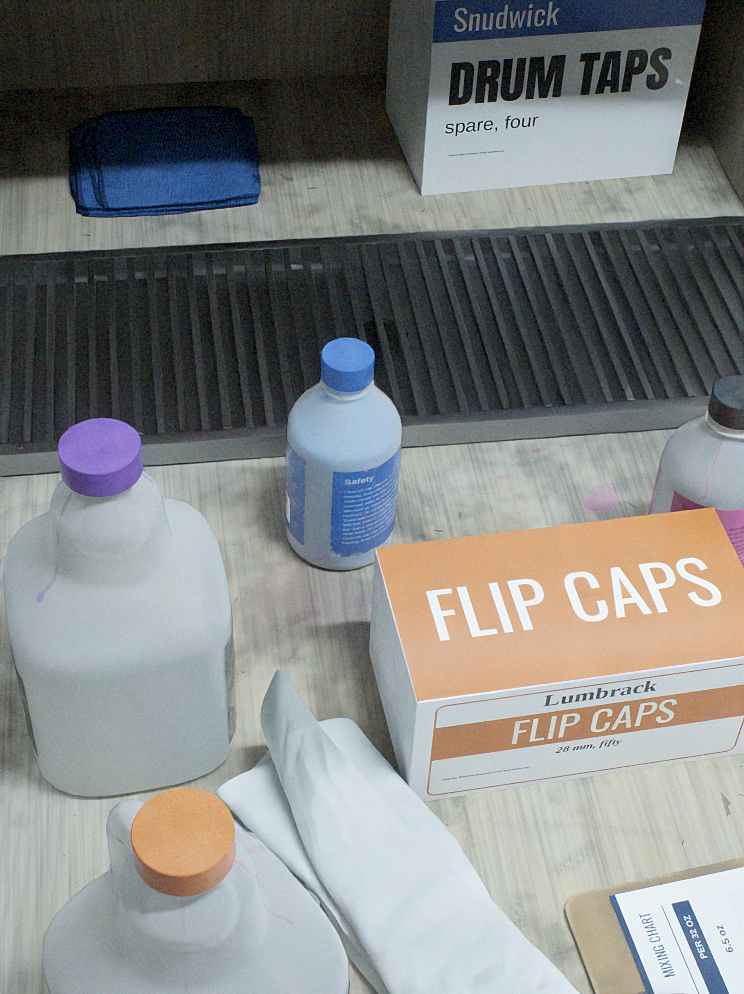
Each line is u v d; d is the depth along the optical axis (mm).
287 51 1504
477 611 912
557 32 1299
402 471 1138
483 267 1277
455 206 1380
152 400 1177
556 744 920
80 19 1449
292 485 1030
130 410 1168
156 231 1337
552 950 869
